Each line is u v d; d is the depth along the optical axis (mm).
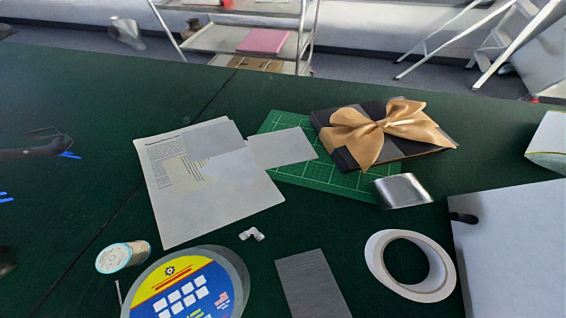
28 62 561
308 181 314
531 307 160
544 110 402
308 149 352
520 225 186
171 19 2029
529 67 1401
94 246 266
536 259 167
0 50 608
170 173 331
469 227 236
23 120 418
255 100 440
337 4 1553
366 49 1859
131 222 284
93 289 238
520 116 393
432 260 241
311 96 444
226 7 987
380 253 233
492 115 396
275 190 308
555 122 341
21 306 229
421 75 1734
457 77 1706
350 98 437
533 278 165
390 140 317
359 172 322
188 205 297
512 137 362
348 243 262
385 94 443
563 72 1184
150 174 331
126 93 466
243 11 909
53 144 330
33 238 274
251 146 357
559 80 1194
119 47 2167
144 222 284
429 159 337
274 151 350
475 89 1593
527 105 411
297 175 321
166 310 189
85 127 401
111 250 229
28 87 489
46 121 414
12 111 436
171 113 421
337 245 261
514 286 176
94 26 2358
